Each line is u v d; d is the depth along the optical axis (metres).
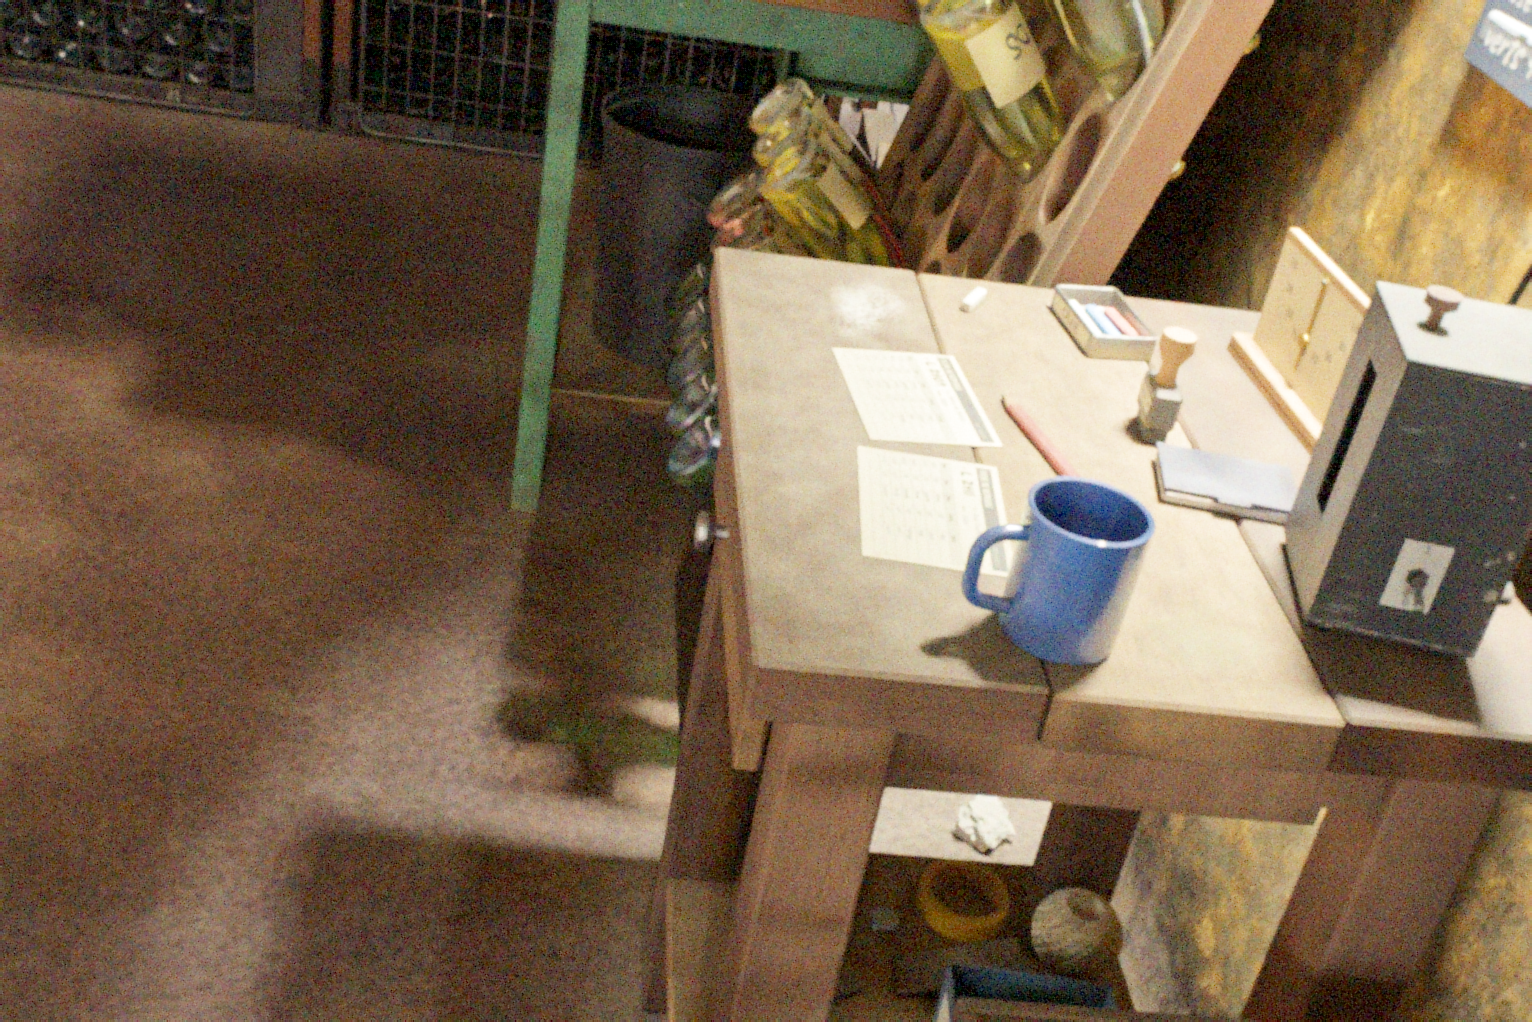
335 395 2.934
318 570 2.496
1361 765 1.091
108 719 2.161
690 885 1.787
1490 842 1.327
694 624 2.421
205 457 2.704
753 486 1.196
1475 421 1.059
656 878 2.071
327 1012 1.830
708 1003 1.657
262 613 2.390
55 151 3.598
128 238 3.312
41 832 1.986
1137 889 2.030
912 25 2.366
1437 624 1.130
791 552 1.131
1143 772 1.151
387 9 3.791
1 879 1.918
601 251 2.699
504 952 1.936
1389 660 1.136
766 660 1.024
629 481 2.847
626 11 2.332
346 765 2.156
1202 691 1.071
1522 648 1.176
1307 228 1.760
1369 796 1.173
